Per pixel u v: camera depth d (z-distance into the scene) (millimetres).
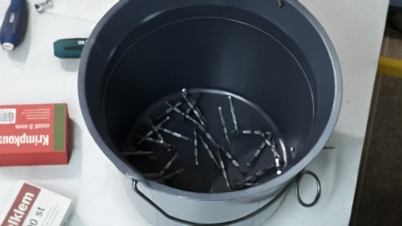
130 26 1328
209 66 1465
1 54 1534
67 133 1448
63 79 1516
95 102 1268
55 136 1427
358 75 1529
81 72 1258
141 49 1378
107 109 1341
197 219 1310
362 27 1569
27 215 1371
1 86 1508
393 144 2291
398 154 2279
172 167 1449
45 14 1569
